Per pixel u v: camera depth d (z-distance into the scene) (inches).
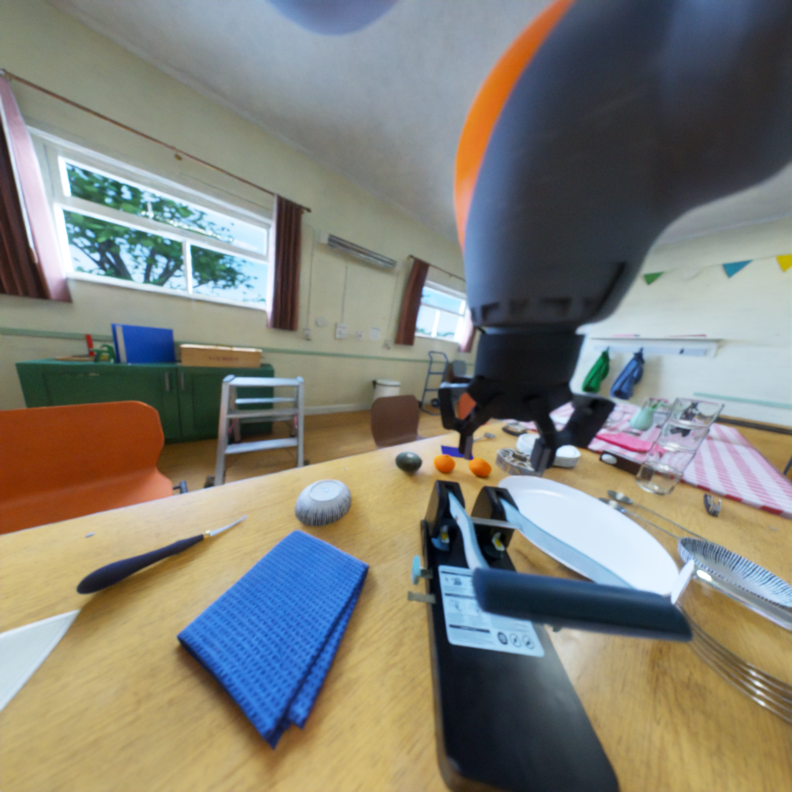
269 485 17.34
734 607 11.65
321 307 86.41
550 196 3.95
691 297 90.09
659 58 2.66
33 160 43.77
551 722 6.65
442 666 7.60
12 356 50.75
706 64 2.48
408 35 41.69
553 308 4.88
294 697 7.07
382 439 46.48
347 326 93.31
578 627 5.08
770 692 8.36
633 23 2.69
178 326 64.97
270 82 51.80
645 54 2.71
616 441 36.53
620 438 38.61
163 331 57.63
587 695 7.94
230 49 46.53
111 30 45.29
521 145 3.81
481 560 6.52
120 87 48.41
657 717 7.60
